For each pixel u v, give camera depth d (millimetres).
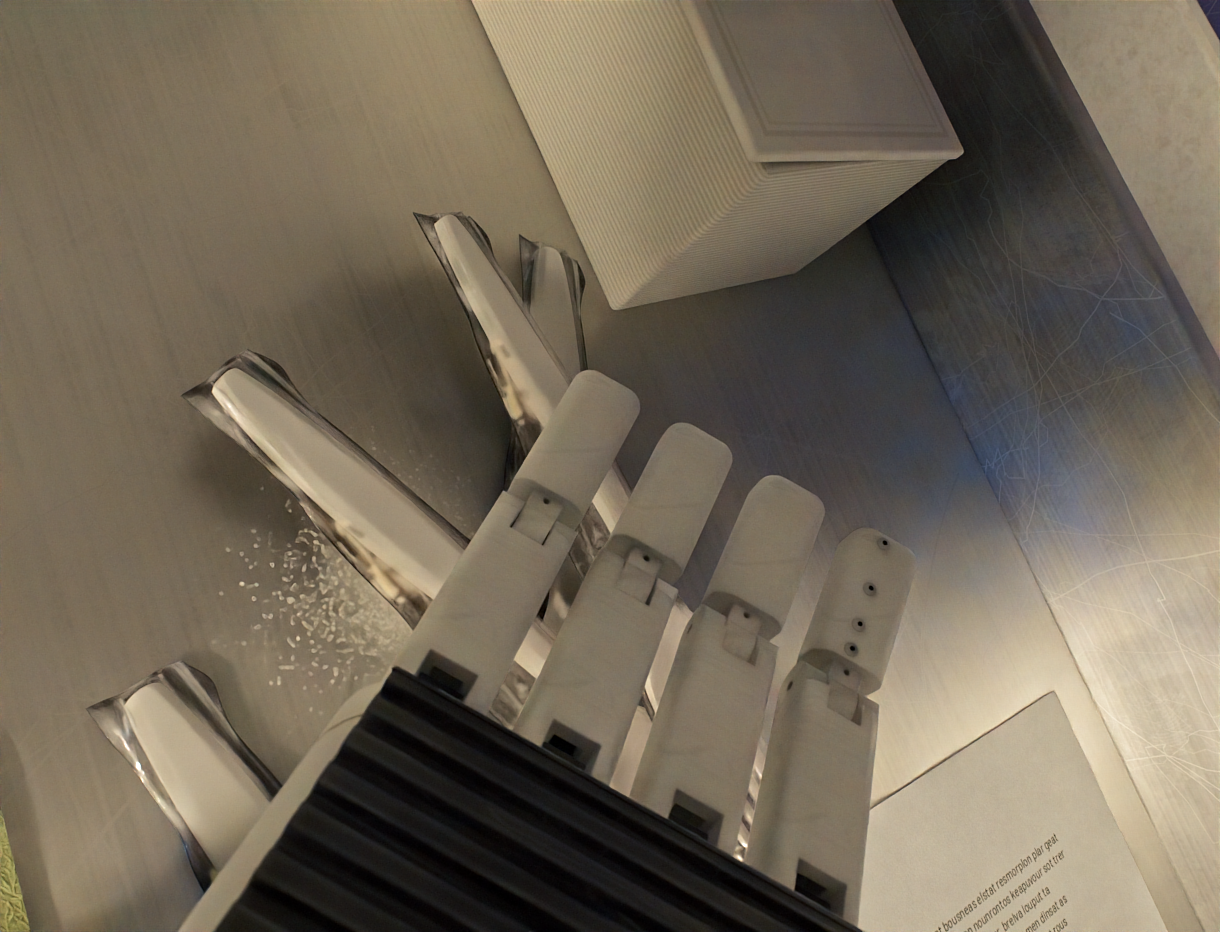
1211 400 299
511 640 155
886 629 185
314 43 280
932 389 364
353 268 261
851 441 332
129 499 214
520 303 284
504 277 284
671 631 250
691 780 150
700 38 245
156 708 197
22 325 215
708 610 179
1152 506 318
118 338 224
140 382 223
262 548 224
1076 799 325
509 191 296
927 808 292
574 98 289
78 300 223
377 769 110
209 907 95
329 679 221
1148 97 354
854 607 185
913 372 361
